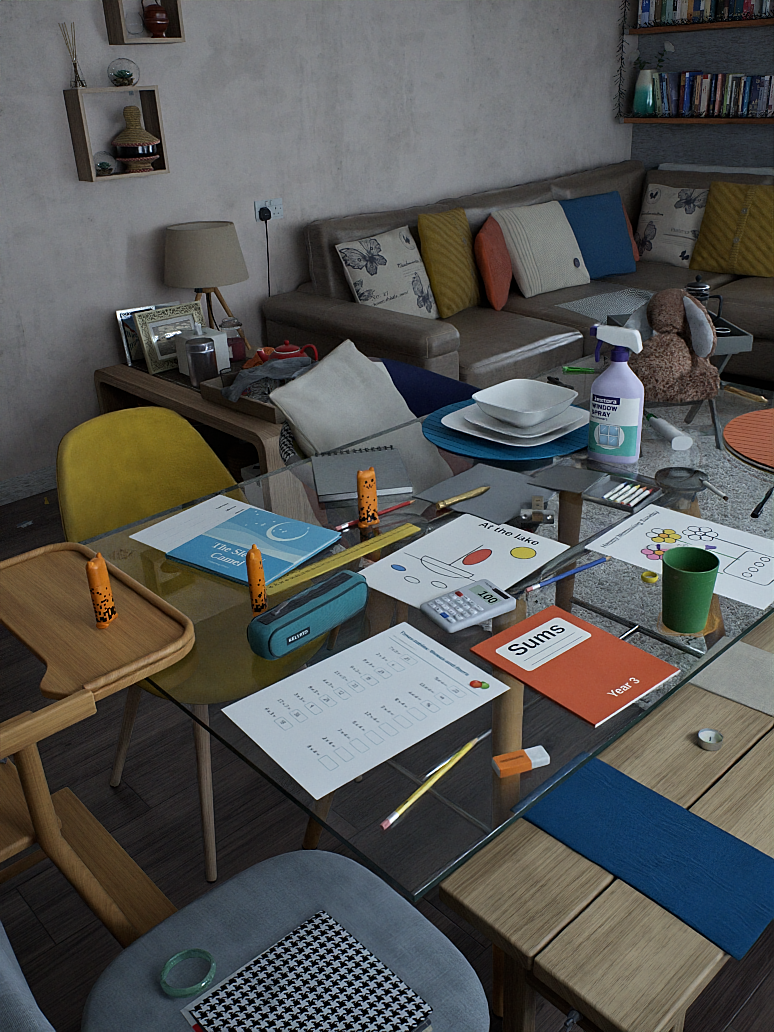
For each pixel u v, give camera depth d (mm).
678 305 2047
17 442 3554
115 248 3594
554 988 1126
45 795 1167
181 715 2334
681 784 1403
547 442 1885
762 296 4323
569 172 5332
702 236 4802
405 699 1138
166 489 1996
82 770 2162
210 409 3114
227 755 2188
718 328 3571
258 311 4139
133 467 1955
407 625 1290
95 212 3498
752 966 1616
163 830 1976
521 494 1667
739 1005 1551
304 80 3951
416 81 4368
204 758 1805
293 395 2057
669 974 1111
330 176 4191
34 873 1883
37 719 1093
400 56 4261
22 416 3537
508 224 4433
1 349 3408
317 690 1162
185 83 3591
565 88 5097
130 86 3328
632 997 1086
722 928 1163
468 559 1454
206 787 1812
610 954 1140
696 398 2071
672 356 2044
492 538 1516
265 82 3826
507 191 4640
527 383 2024
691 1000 1100
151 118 3473
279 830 1962
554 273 4491
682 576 1198
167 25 3381
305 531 1547
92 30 3294
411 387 2431
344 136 4179
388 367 2427
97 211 3502
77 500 1824
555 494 1661
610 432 1753
